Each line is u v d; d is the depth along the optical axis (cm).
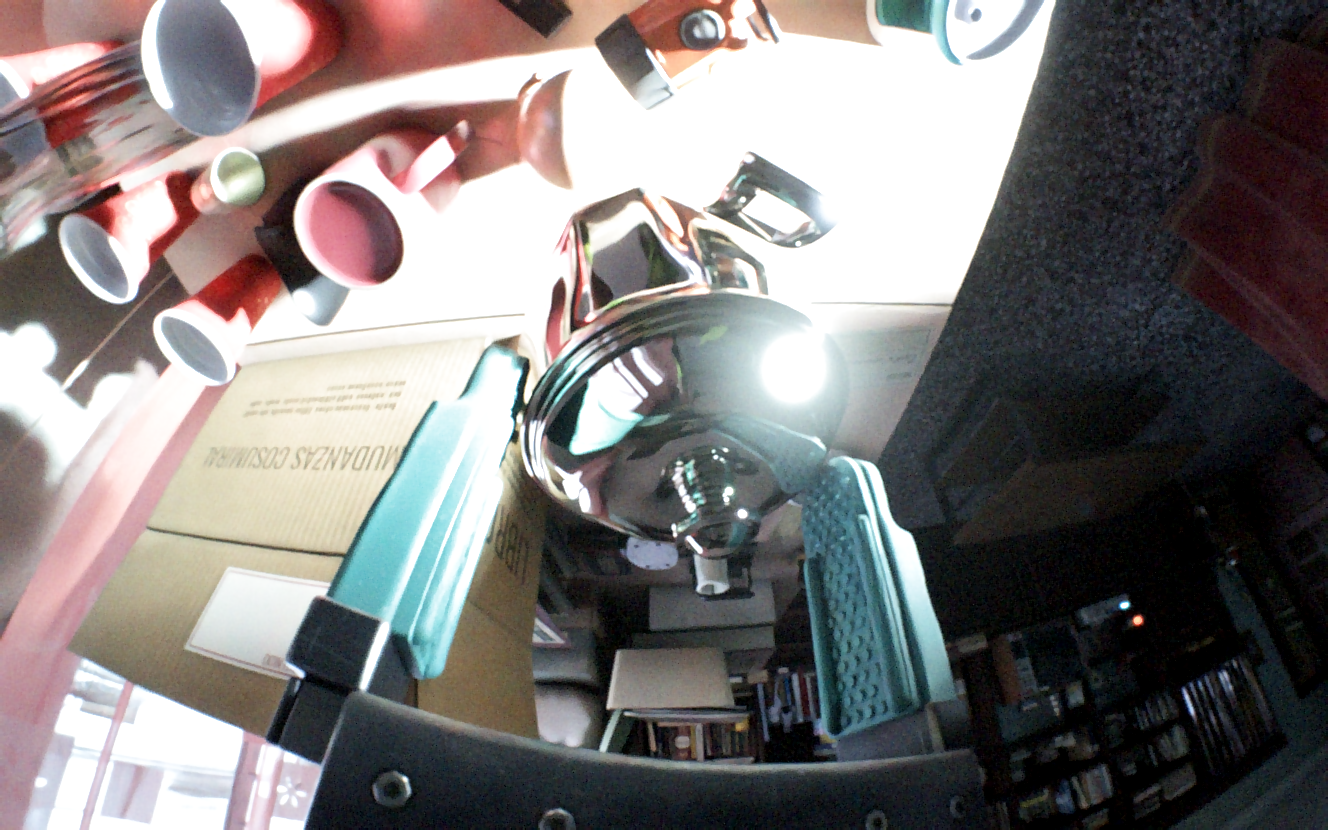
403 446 32.9
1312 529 190.8
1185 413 134.7
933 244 34.6
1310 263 53.4
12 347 24.4
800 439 11.5
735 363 10.2
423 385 37.4
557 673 77.2
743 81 25.9
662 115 27.6
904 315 40.4
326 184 20.3
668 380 10.1
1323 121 41.2
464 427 8.2
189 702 17.0
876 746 7.7
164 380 37.7
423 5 20.8
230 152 23.8
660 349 10.2
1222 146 67.8
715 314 10.4
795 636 213.6
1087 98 77.5
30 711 15.0
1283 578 211.3
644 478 11.3
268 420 35.5
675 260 11.6
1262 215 64.9
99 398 36.5
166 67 13.1
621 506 12.1
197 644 19.9
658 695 71.3
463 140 22.9
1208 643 180.0
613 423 10.6
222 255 31.7
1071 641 191.8
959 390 160.9
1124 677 198.7
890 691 7.5
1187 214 86.1
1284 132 52.7
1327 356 53.0
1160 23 58.5
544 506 56.3
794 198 11.5
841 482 12.2
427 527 6.6
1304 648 185.4
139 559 24.5
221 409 37.1
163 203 22.9
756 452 11.3
